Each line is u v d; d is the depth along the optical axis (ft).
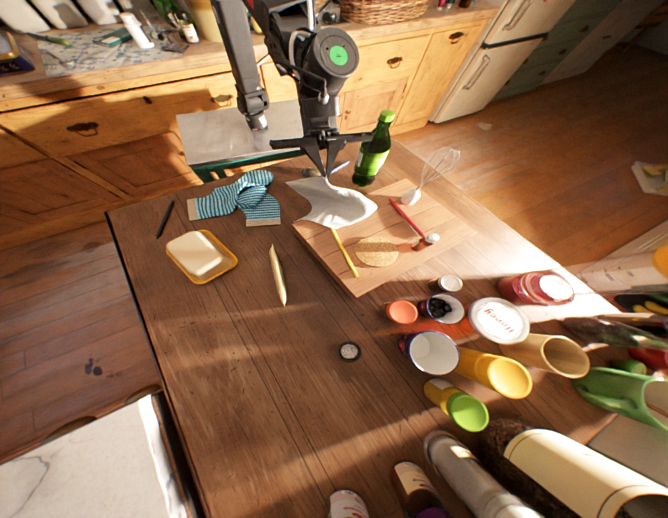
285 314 1.396
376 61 3.999
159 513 0.913
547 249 4.790
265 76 3.435
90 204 4.295
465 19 3.960
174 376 1.220
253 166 5.185
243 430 1.120
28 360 3.508
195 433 1.108
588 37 6.778
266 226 1.703
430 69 4.758
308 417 1.153
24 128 2.720
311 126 1.097
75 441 1.011
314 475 1.049
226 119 2.326
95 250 4.442
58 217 4.260
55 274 4.182
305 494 1.018
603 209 5.380
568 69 7.993
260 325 1.361
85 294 4.024
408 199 1.474
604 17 5.956
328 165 1.218
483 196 5.456
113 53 2.771
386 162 2.084
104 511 0.911
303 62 0.926
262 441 1.102
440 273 1.563
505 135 6.643
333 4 3.448
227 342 1.310
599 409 1.210
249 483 1.030
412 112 5.849
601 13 5.814
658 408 1.037
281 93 3.797
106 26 3.135
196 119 2.310
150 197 4.726
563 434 1.153
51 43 2.837
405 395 1.213
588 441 1.152
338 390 1.214
